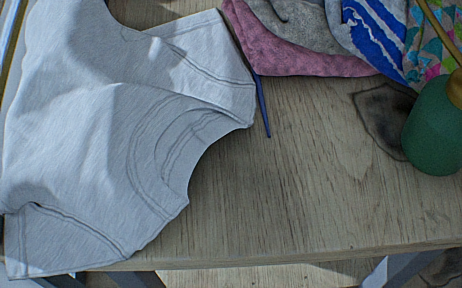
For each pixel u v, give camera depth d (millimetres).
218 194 461
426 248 456
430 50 460
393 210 450
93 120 433
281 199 458
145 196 408
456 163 438
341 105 506
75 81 496
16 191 435
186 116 437
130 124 432
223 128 445
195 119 441
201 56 533
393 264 780
